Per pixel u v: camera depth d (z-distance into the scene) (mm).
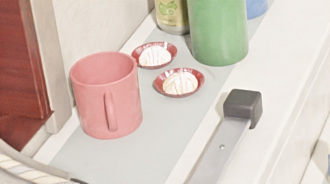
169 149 1085
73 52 1180
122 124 1106
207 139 1096
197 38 1222
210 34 1206
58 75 1114
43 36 1069
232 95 1106
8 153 746
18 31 1036
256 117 1097
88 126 1114
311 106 1234
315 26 1298
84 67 1135
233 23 1201
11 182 740
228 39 1210
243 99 1096
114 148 1099
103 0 1243
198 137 1101
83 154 1096
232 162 1052
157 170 1053
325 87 1306
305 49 1248
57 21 1130
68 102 1147
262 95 1163
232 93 1110
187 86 1173
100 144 1109
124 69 1141
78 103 1106
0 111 1113
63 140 1127
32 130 1077
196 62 1248
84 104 1096
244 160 1053
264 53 1251
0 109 1111
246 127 1078
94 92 1077
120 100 1088
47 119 1095
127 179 1045
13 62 1064
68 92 1144
